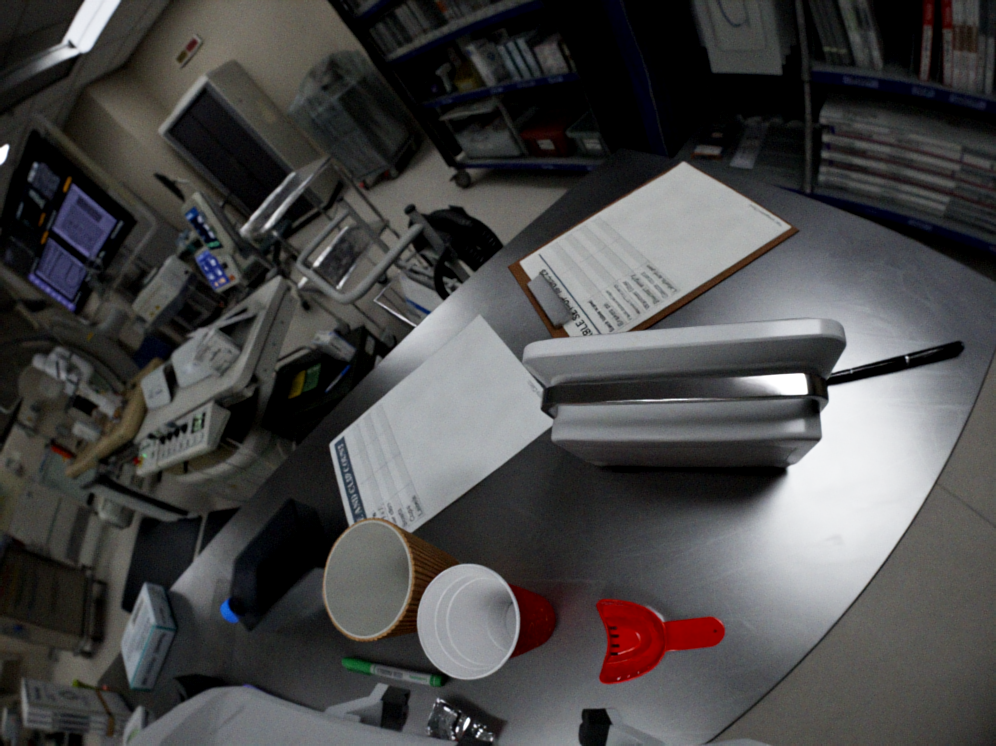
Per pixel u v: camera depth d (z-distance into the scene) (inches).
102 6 58.33
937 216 33.00
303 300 112.96
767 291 14.49
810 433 7.58
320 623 16.07
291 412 57.50
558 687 10.72
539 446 16.03
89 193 55.41
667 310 16.30
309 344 102.71
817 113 57.23
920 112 28.82
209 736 2.70
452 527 15.86
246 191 148.47
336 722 3.79
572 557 13.03
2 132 58.68
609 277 18.73
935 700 17.29
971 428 27.28
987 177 23.85
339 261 77.30
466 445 17.68
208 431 40.49
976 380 8.41
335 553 12.52
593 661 10.77
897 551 27.14
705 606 10.19
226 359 44.70
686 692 9.00
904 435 9.33
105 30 70.60
